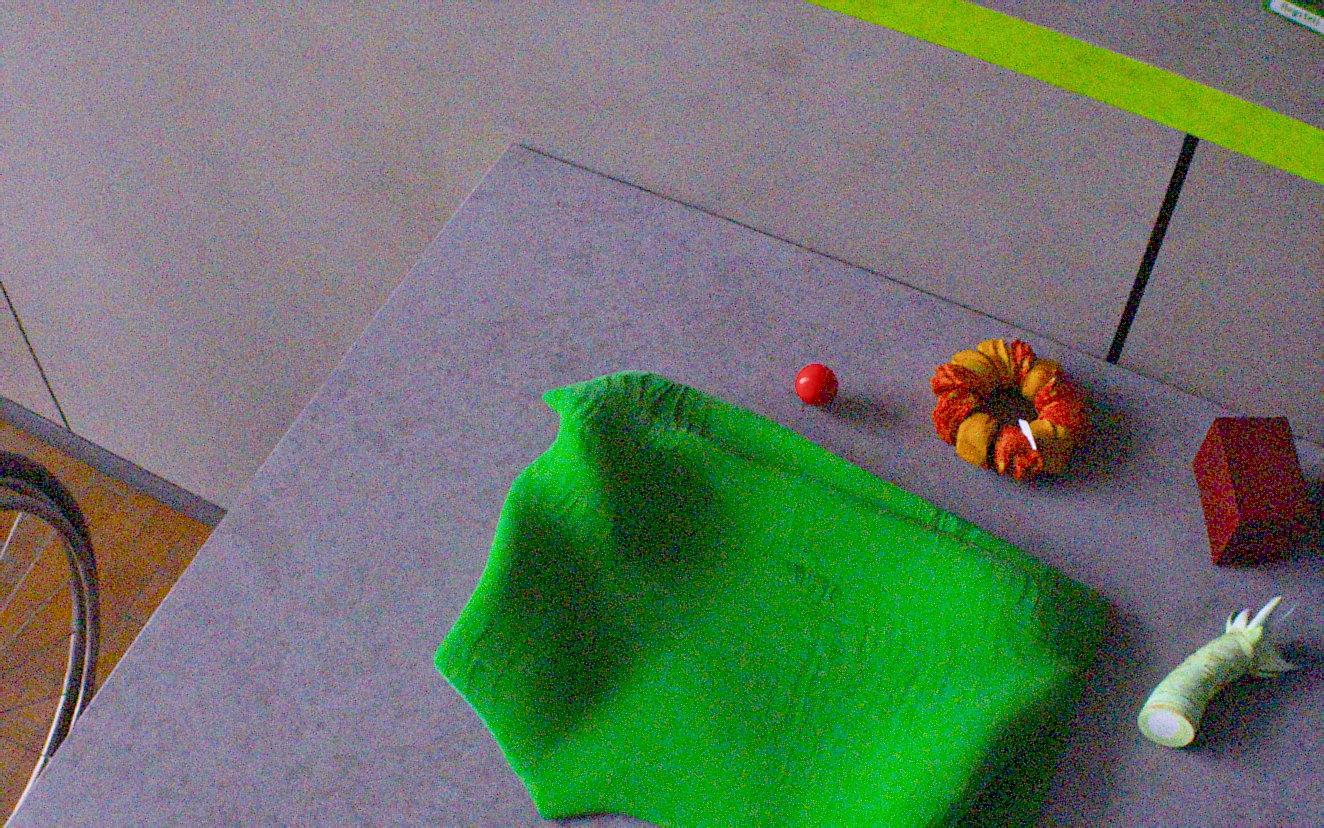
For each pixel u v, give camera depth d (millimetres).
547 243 1038
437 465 928
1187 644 860
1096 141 860
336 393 959
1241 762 814
